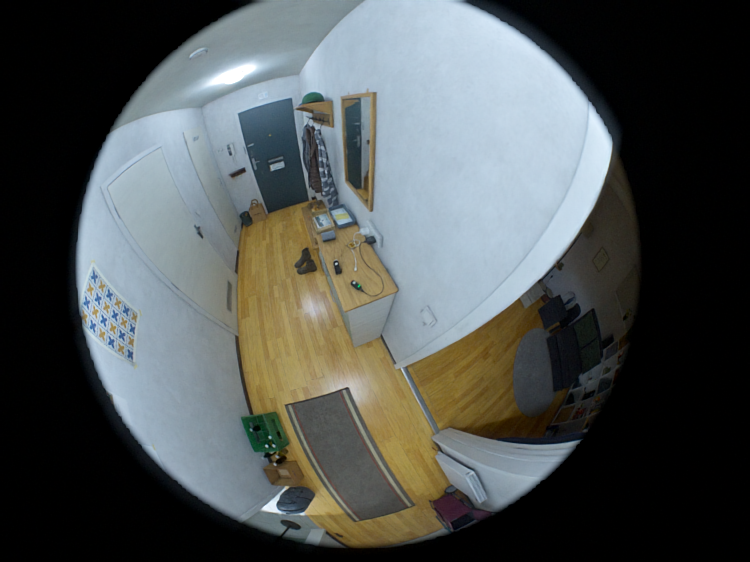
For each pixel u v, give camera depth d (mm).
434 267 587
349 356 1584
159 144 507
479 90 168
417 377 1423
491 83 131
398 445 988
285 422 1116
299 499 381
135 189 371
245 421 909
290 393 1318
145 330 416
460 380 1344
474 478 284
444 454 741
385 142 579
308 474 742
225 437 575
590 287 891
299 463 824
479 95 177
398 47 226
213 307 1343
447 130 312
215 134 1546
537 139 128
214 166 1828
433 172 430
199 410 541
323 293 2029
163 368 443
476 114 216
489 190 288
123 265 317
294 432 1058
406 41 187
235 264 2238
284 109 1799
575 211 107
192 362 759
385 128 535
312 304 1940
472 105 210
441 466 669
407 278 813
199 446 288
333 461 878
